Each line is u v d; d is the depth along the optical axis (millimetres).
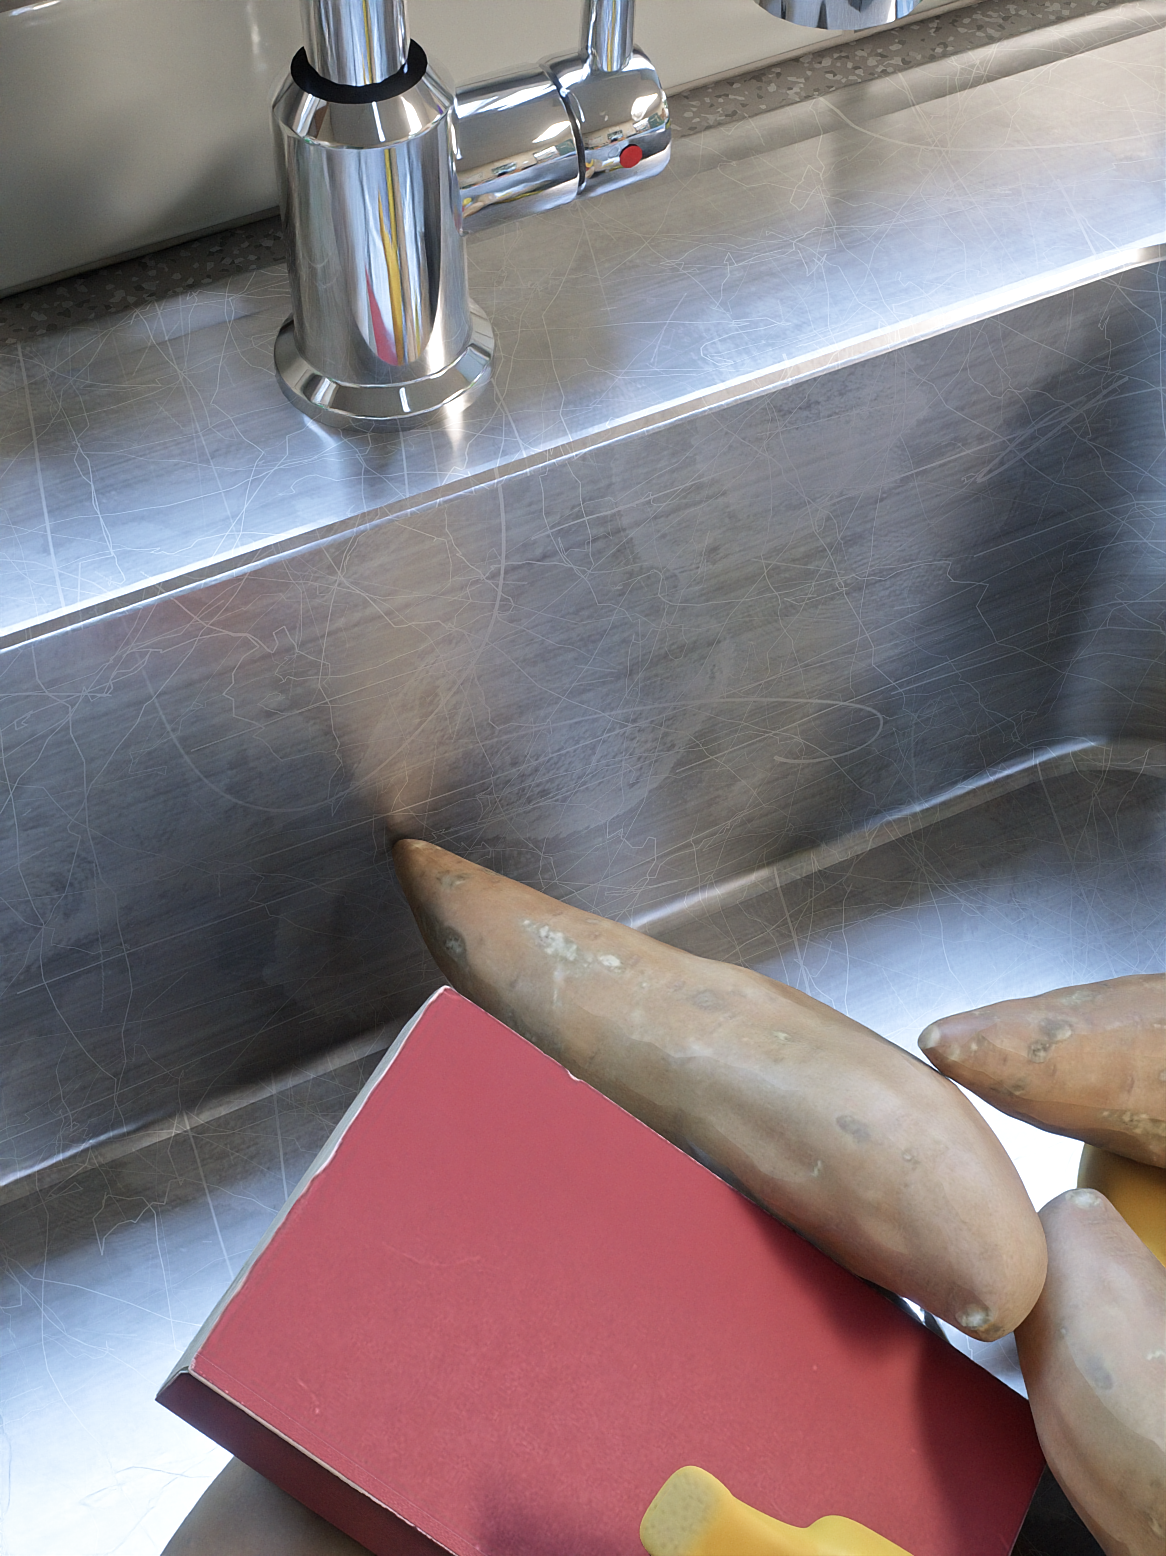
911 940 715
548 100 576
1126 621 728
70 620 562
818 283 635
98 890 615
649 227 651
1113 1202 623
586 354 618
